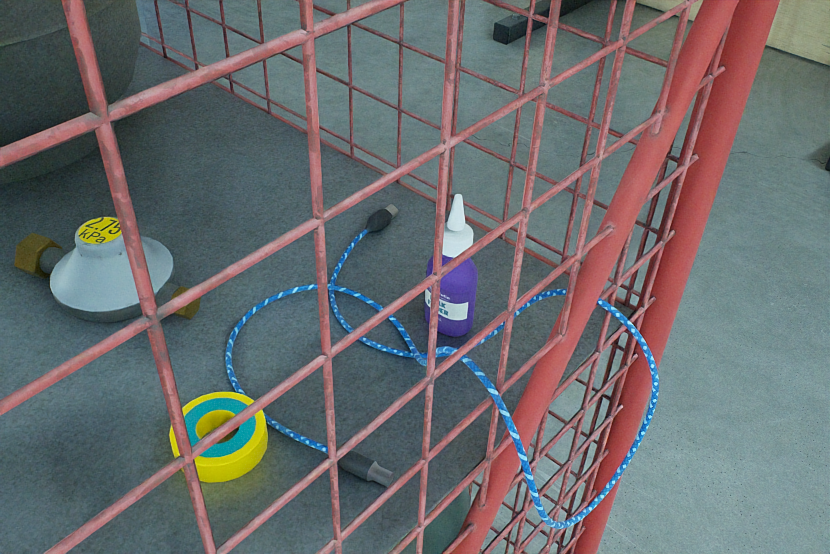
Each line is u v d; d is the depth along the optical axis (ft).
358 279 1.920
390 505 1.457
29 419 1.578
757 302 4.638
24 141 0.492
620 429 2.051
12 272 1.903
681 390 4.113
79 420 1.580
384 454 1.541
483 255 2.002
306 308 1.840
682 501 3.614
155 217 2.080
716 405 4.045
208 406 1.548
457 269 1.672
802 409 4.041
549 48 0.918
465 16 7.542
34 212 2.081
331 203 2.148
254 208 2.121
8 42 1.854
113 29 2.087
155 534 1.399
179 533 1.402
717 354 4.314
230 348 1.723
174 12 7.420
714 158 1.521
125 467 1.501
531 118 6.148
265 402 0.812
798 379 4.194
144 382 1.659
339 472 1.507
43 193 2.144
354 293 1.856
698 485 3.681
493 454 1.431
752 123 6.191
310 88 0.655
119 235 1.705
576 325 1.398
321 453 1.538
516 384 1.685
